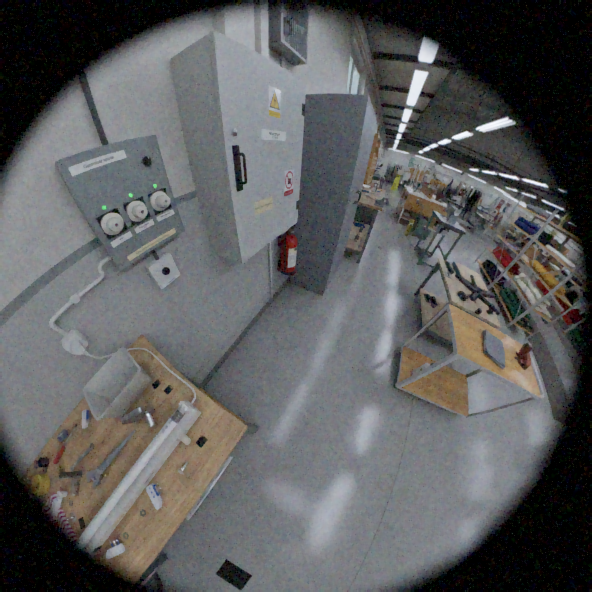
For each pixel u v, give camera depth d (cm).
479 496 53.9
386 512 65.7
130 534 19.0
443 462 79.5
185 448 37.3
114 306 47.4
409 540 49.5
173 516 24.9
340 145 83.3
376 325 167.7
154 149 32.4
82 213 26.9
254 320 165.4
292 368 140.0
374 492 76.1
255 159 51.2
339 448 98.6
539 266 112.8
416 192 307.6
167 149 39.0
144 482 27.6
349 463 91.2
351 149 82.0
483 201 713.8
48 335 28.5
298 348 152.2
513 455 62.9
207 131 36.6
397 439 97.9
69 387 36.4
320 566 47.4
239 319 137.8
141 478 27.7
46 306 26.8
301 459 95.1
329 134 80.9
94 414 31.5
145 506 25.1
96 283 38.1
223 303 109.6
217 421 43.2
